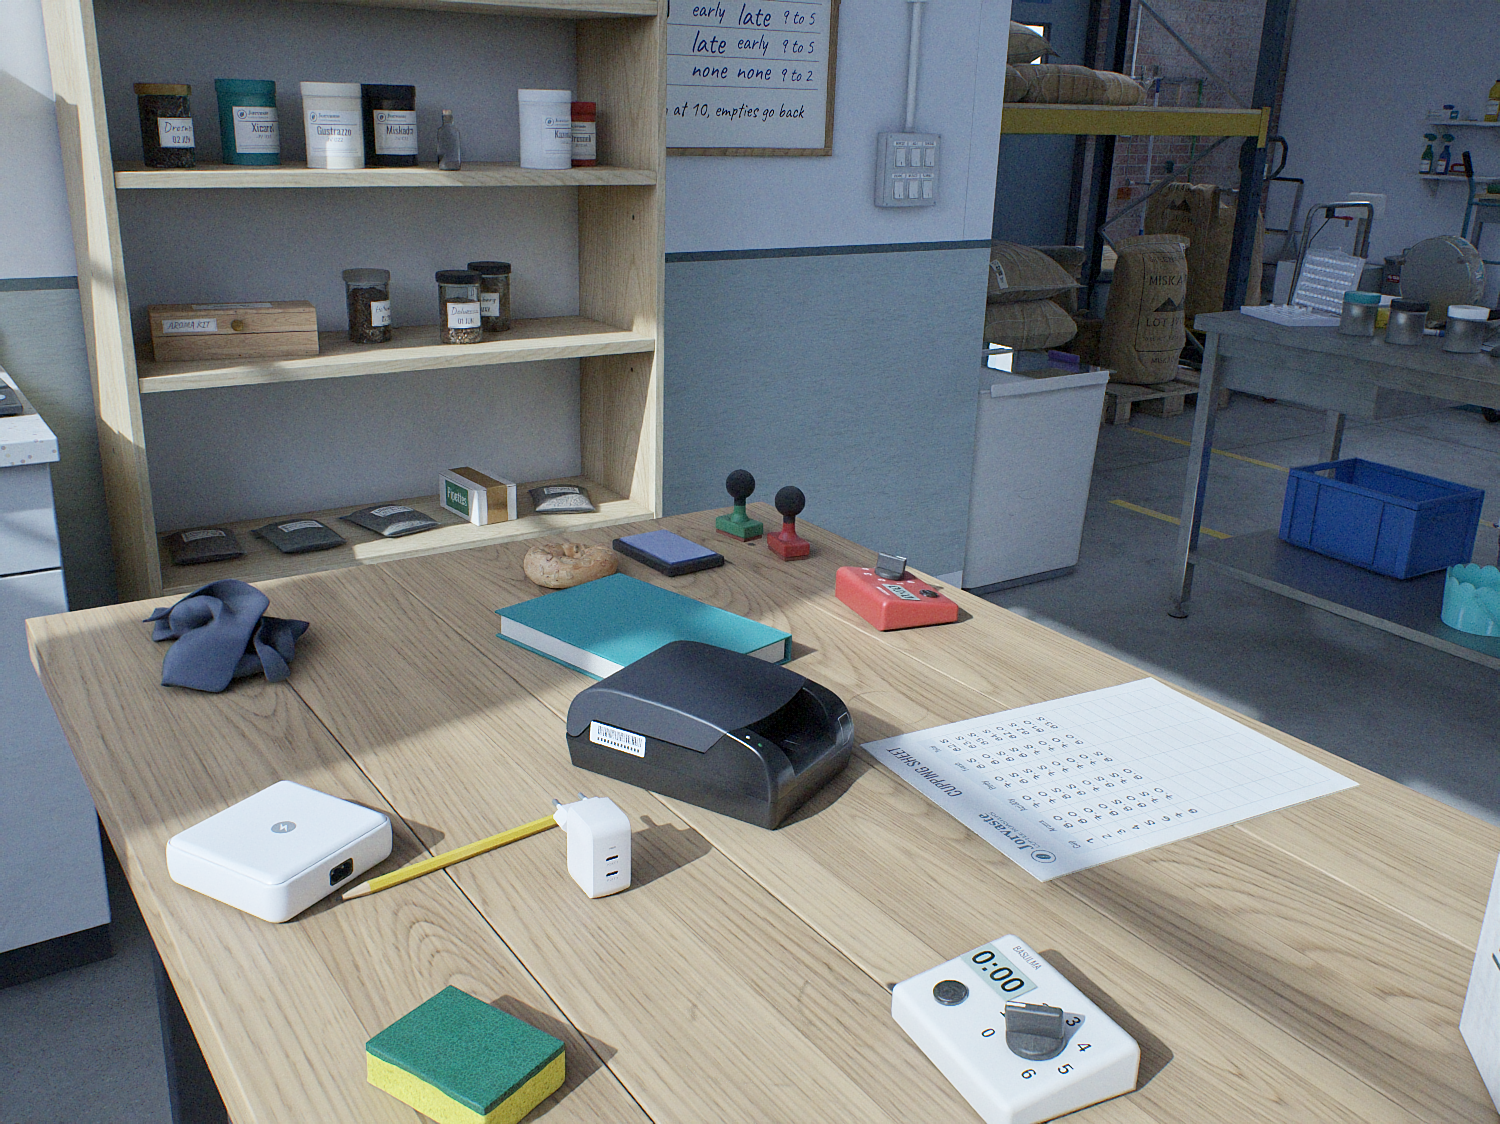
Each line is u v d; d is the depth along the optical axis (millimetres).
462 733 1039
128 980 2221
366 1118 651
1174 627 3860
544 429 3017
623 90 2679
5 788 2042
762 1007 738
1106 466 5558
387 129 2473
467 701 1093
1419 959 799
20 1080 1996
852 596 1305
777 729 971
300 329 2432
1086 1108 672
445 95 2689
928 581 1398
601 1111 660
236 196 2530
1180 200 6966
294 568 2450
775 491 3447
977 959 736
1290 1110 675
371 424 2795
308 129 2350
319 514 2757
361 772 976
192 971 754
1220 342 3671
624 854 828
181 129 2230
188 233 2502
